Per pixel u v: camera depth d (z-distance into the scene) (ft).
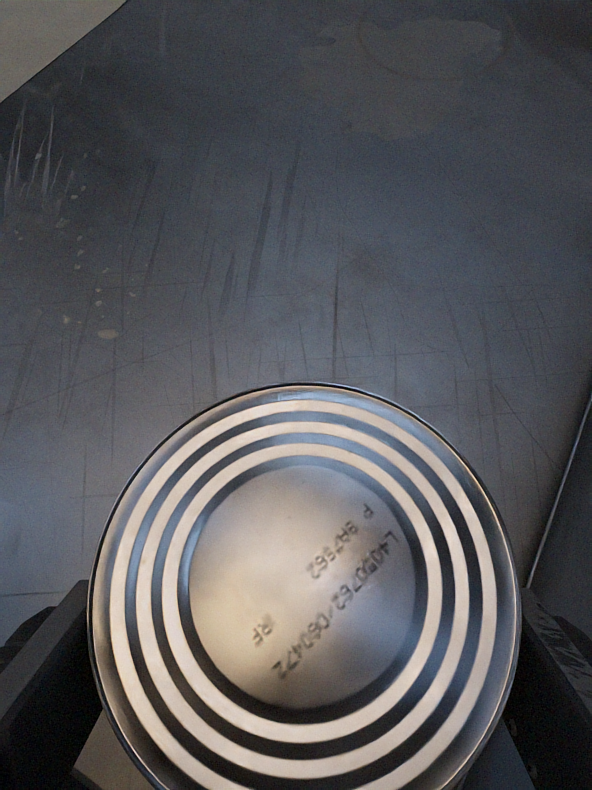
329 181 0.850
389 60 0.968
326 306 0.750
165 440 0.321
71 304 0.770
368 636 0.271
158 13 1.060
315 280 0.769
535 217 0.801
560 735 0.235
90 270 0.795
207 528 0.298
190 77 0.972
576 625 0.560
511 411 0.671
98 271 0.793
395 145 0.877
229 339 0.734
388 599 0.278
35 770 0.228
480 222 0.801
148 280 0.782
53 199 0.859
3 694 0.223
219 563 0.289
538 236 0.785
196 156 0.886
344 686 0.262
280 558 0.289
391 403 0.324
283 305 0.754
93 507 0.642
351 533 0.293
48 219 0.841
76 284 0.785
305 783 0.247
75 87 0.975
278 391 0.333
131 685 0.267
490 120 0.892
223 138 0.901
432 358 0.708
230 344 0.730
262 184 0.853
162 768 0.252
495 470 0.640
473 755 0.248
